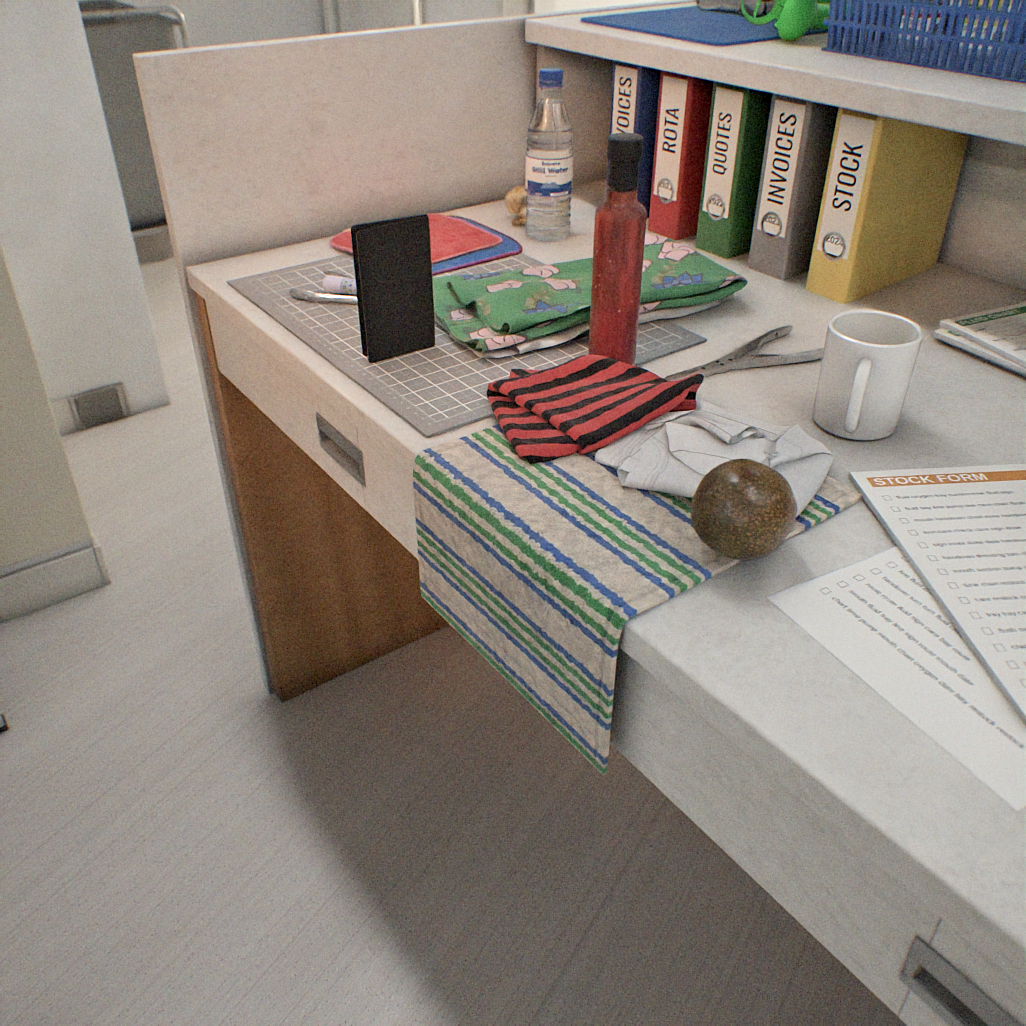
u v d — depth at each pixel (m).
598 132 1.520
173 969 1.277
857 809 0.525
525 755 1.581
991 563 0.696
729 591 0.681
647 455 0.811
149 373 2.540
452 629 1.842
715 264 1.126
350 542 1.602
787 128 1.106
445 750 1.591
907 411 0.903
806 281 1.185
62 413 2.443
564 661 0.726
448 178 1.425
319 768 1.560
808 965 1.278
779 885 0.629
